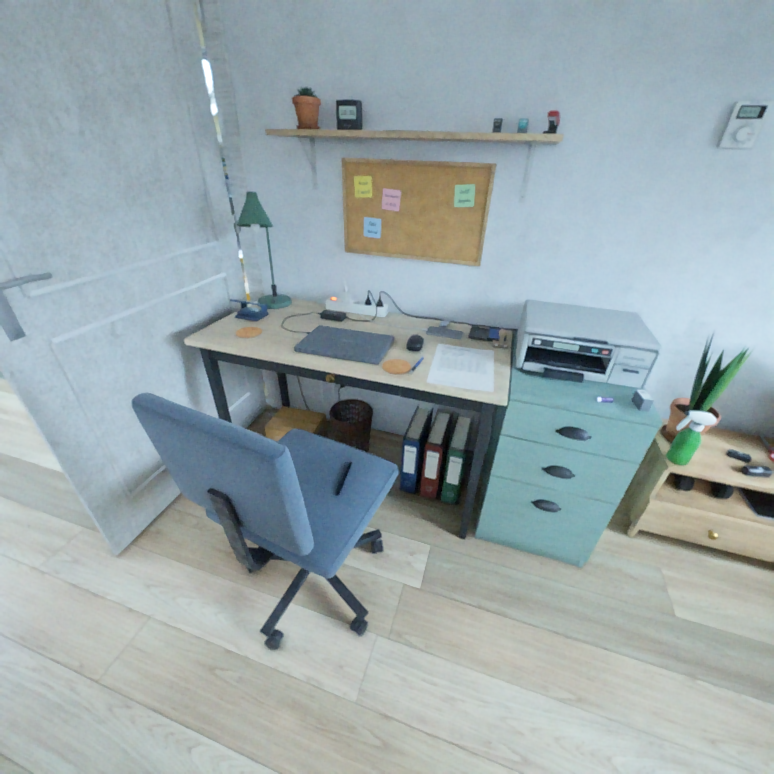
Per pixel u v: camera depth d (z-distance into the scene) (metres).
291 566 1.421
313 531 0.999
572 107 1.183
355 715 1.050
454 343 1.434
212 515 1.061
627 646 1.220
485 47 1.174
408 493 1.745
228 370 1.865
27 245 0.986
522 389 1.162
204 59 3.756
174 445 0.774
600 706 1.083
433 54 1.221
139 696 1.071
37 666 1.126
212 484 0.803
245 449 0.655
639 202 1.253
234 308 1.825
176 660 1.149
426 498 1.723
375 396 2.022
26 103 0.932
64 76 0.998
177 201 1.405
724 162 1.141
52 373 1.098
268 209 1.666
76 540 1.487
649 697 1.105
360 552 1.480
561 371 1.194
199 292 1.590
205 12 1.345
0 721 1.016
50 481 1.743
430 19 1.180
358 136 1.232
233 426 0.680
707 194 1.190
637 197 1.248
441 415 1.762
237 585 1.353
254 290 1.895
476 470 1.330
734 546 1.396
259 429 2.113
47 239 1.027
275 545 0.979
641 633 1.255
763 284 1.263
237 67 1.415
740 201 1.175
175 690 1.086
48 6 0.940
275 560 1.440
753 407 1.470
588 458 1.170
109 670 1.122
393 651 1.187
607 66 1.113
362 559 1.455
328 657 1.168
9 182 0.928
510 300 1.546
